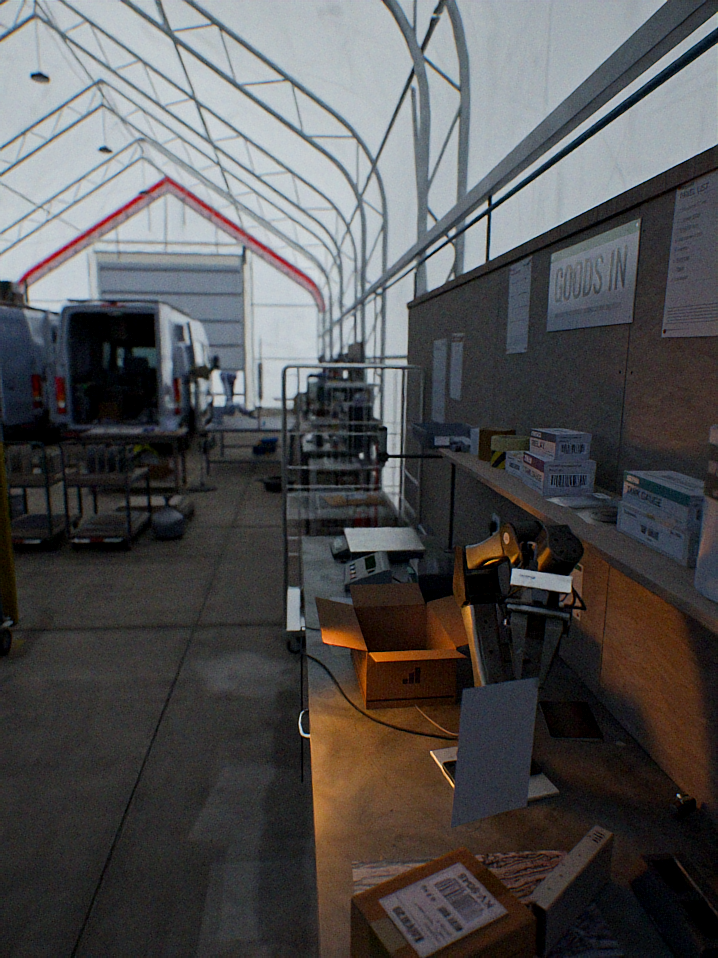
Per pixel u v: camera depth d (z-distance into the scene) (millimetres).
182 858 2292
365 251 7906
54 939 1967
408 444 4135
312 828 2445
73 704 3302
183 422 11563
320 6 5708
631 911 996
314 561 2713
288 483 8639
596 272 1621
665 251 1327
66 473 6207
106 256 21210
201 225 21703
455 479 3068
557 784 1294
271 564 5595
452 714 1547
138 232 21568
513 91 3420
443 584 2119
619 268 1507
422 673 1565
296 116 8649
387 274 5632
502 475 1763
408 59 5316
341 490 6312
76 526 6554
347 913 987
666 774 1336
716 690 1175
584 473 1491
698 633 1227
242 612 4527
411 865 1080
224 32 7360
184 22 8074
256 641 4063
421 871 937
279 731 3081
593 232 1644
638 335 1433
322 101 7558
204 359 14490
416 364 4022
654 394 1371
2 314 11166
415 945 817
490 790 992
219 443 13602
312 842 2374
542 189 3031
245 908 2086
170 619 4392
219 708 3279
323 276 19536
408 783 1293
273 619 4410
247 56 7794
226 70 8709
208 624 4316
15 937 1973
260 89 8569
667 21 1416
